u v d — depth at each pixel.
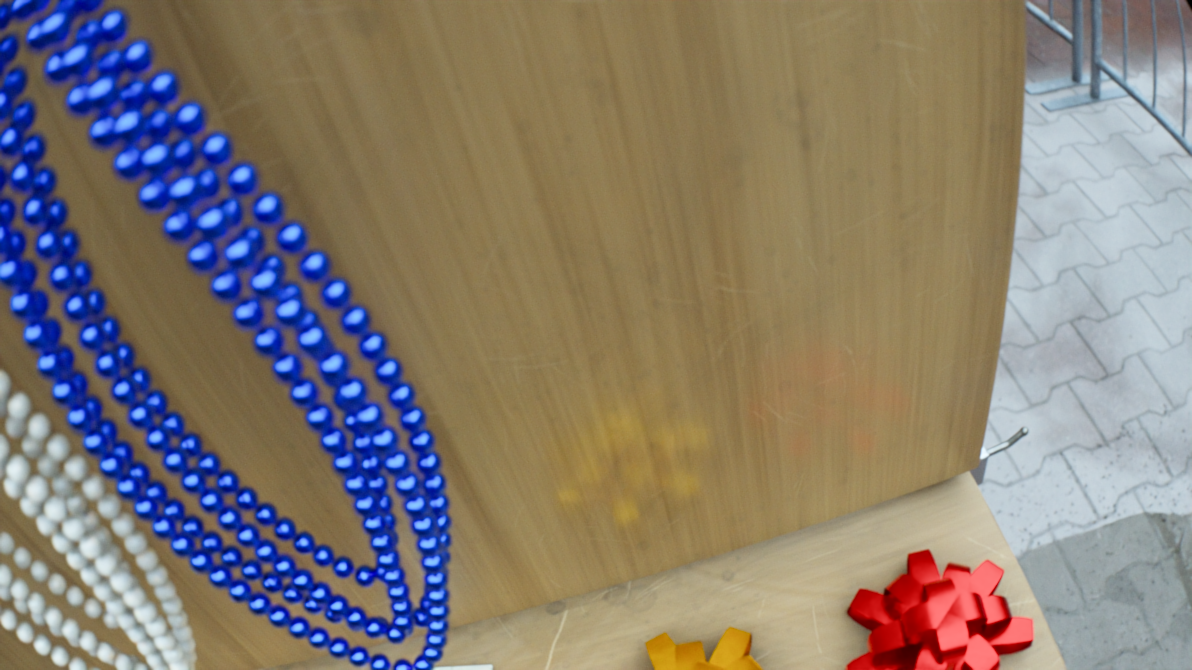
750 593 0.396
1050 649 0.332
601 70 0.232
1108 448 1.382
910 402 0.351
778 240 0.282
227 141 0.166
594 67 0.231
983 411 0.366
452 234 0.259
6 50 0.141
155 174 0.151
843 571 0.392
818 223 0.280
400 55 0.219
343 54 0.215
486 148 0.242
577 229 0.266
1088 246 1.739
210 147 0.164
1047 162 1.972
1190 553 1.171
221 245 0.246
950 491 0.406
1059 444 1.422
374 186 0.243
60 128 0.208
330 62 0.216
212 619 0.373
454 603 0.390
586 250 0.272
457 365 0.294
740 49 0.233
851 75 0.244
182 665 0.269
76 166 0.218
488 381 0.301
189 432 0.229
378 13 0.209
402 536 0.351
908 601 0.346
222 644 0.388
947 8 0.232
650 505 0.364
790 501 0.382
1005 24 0.237
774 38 0.233
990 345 0.337
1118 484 1.325
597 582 0.397
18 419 0.199
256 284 0.173
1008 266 0.308
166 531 0.219
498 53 0.223
